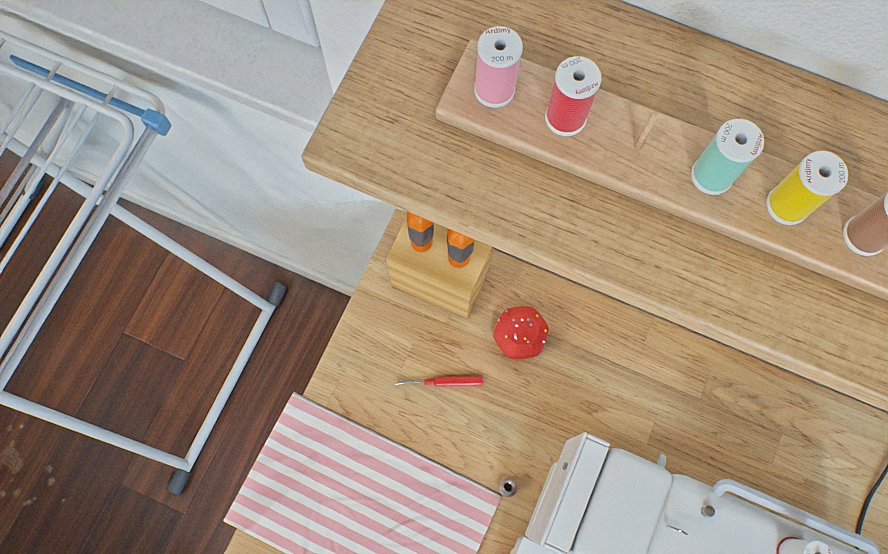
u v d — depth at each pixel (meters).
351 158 0.531
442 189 0.525
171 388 1.799
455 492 1.026
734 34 0.555
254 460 1.757
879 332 0.502
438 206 0.522
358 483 1.027
